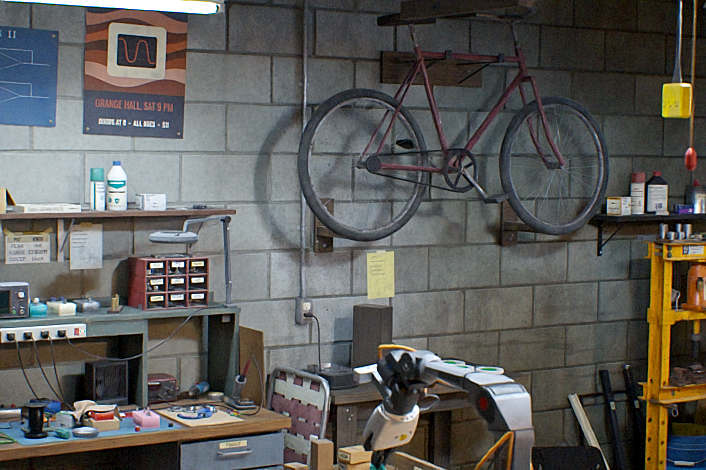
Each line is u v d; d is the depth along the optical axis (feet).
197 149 17.869
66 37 16.828
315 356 19.031
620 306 22.030
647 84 22.035
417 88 19.657
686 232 20.036
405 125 18.316
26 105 16.601
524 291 20.953
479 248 20.438
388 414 9.151
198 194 17.920
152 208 17.034
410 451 20.000
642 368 22.378
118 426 15.481
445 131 19.966
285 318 18.737
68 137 16.924
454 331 20.287
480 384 8.222
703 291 20.348
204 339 18.100
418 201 18.355
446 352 20.233
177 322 17.875
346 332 19.278
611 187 21.764
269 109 18.398
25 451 14.601
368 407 17.652
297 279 18.801
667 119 22.323
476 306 20.477
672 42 22.269
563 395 21.507
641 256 22.207
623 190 21.906
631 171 21.992
